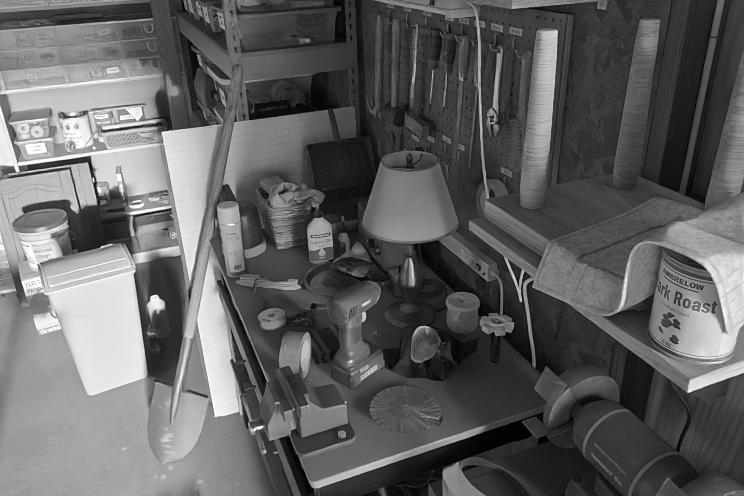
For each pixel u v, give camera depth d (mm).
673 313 700
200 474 2371
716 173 894
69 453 2493
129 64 3677
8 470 2424
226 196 2204
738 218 687
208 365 2551
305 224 2137
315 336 1675
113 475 2382
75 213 3485
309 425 1322
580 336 1443
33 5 3147
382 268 1986
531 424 1229
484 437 1416
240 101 2222
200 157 2233
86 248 3546
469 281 1900
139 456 2465
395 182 1511
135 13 3612
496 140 1564
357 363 1480
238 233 1943
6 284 3615
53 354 3095
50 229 3087
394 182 1512
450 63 1614
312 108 2644
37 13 3433
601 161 1265
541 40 907
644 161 1160
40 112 3533
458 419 1385
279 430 1299
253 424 1307
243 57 2167
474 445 1414
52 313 3241
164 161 2200
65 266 2635
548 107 946
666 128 1097
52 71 3421
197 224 2316
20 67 3218
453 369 1542
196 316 2323
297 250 2149
